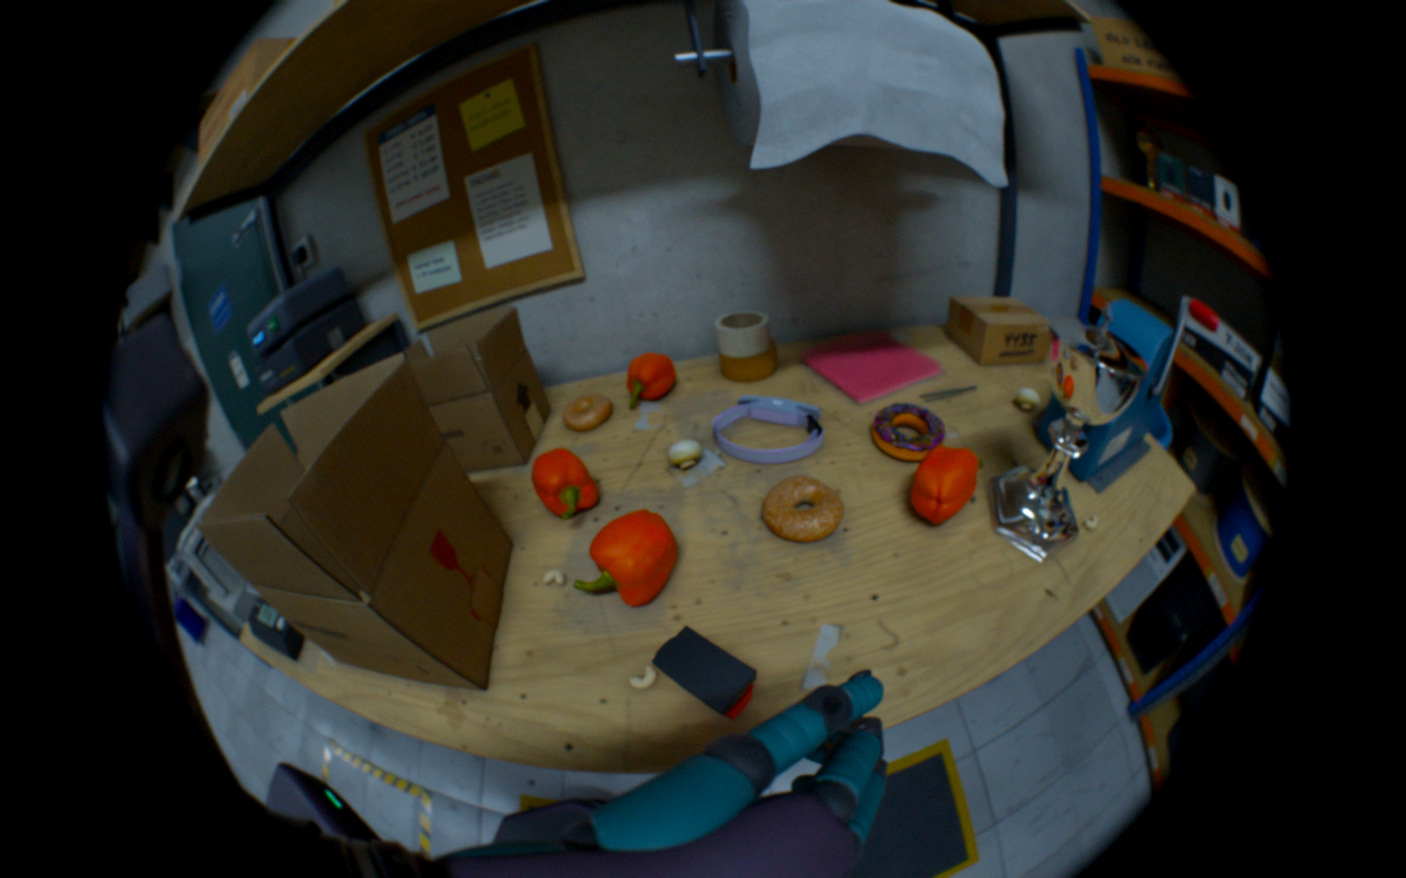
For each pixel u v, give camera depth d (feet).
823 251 2.230
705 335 2.505
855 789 0.202
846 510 1.326
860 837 0.168
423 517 0.894
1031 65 1.156
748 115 1.190
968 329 2.015
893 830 1.522
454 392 1.576
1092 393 0.638
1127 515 0.837
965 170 1.862
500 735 0.763
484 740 0.741
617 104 1.621
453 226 1.855
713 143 1.813
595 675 0.948
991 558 0.993
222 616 2.341
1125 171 1.465
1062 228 2.034
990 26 0.963
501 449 1.780
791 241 2.186
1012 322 1.757
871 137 1.224
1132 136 1.127
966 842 1.067
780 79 0.864
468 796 2.039
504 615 1.139
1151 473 0.904
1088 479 1.057
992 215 2.046
